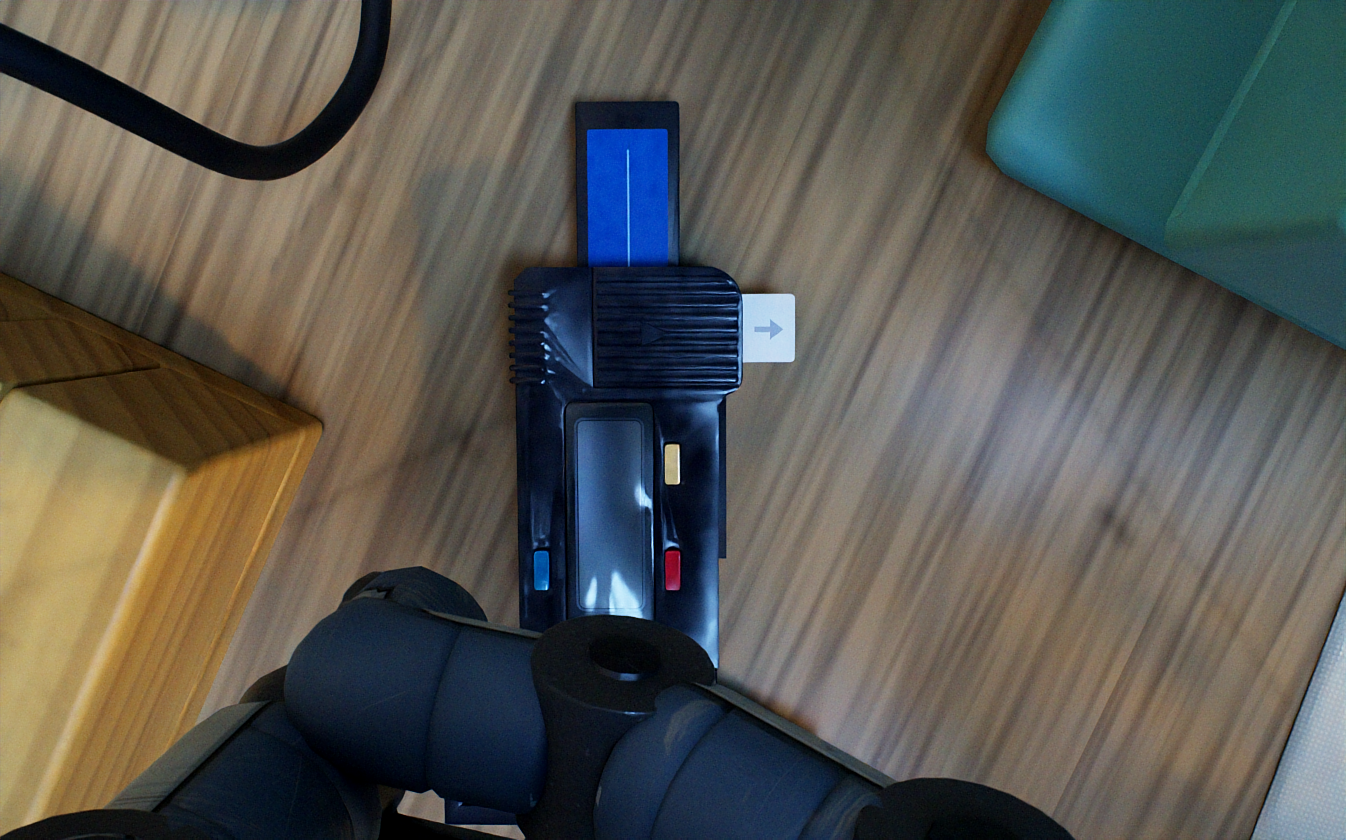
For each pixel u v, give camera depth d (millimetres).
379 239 220
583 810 106
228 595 209
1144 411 220
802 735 104
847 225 218
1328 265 144
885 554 223
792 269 219
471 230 219
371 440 223
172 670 197
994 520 222
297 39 217
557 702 105
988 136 204
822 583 224
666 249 210
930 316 219
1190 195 179
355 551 225
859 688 225
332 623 112
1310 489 221
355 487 224
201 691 220
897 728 226
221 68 217
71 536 164
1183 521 222
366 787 113
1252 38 197
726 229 218
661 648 113
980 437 221
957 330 219
